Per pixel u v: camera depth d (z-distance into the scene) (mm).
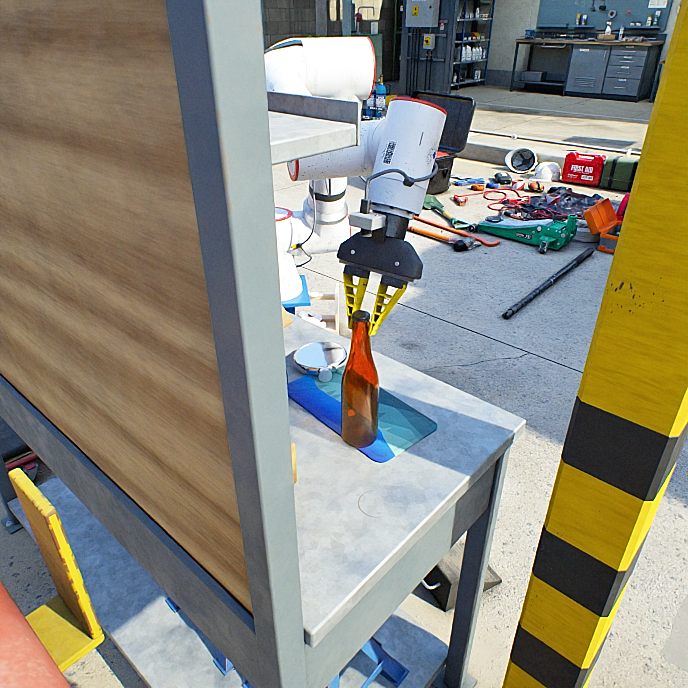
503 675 1379
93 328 639
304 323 1253
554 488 805
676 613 1520
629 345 645
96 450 831
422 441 910
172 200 418
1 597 381
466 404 995
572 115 8534
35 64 482
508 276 3427
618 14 9839
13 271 762
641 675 1380
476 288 3281
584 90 10075
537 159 5566
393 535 748
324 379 1045
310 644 643
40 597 1565
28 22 461
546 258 3672
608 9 9910
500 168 5740
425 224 4259
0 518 1807
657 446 669
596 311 3028
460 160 6043
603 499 750
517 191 5018
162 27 348
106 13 382
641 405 663
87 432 826
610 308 643
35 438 1086
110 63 403
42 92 494
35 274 704
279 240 1402
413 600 1552
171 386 553
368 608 765
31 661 338
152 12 349
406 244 763
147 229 462
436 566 1517
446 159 4741
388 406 986
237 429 465
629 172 4875
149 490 732
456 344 2734
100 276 567
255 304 401
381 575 720
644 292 611
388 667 1239
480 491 953
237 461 489
